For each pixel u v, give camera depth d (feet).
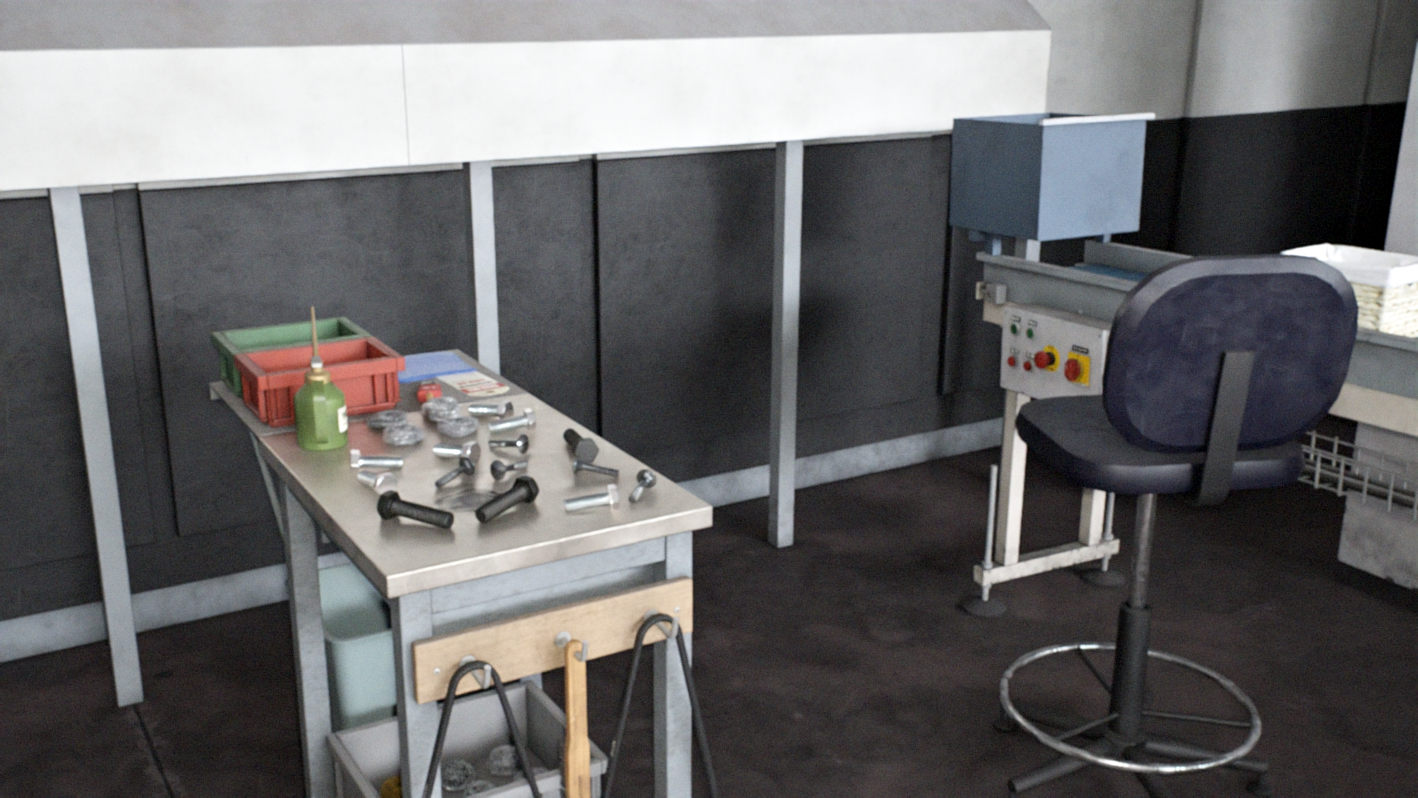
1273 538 12.959
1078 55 14.196
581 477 6.471
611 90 10.525
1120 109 14.696
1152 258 10.892
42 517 10.148
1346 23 16.201
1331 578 12.119
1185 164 15.429
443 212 11.120
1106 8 14.228
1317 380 7.596
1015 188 10.356
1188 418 7.567
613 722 9.713
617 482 6.411
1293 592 11.839
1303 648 10.864
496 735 7.909
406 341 11.237
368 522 5.933
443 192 11.078
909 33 11.818
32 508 10.097
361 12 9.696
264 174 10.331
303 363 7.528
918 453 14.826
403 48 9.635
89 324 9.138
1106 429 8.284
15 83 8.484
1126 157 10.439
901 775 9.102
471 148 10.071
